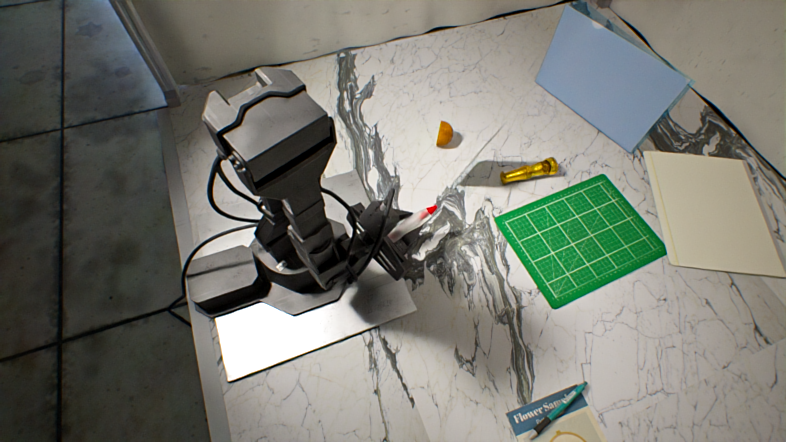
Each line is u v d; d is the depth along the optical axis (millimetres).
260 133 362
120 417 1421
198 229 800
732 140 995
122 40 2341
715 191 908
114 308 1602
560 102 1030
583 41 893
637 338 746
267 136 362
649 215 878
